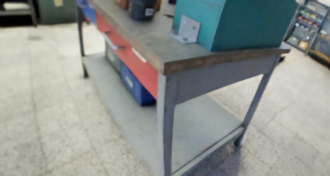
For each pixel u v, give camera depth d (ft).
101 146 2.760
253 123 5.490
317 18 17.923
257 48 2.115
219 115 4.043
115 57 3.456
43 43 3.858
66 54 4.074
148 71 1.410
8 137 1.683
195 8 1.362
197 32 1.425
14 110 2.029
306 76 12.027
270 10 1.811
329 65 19.276
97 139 2.812
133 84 3.102
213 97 5.730
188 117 3.576
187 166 2.690
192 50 1.337
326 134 6.756
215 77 1.872
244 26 1.623
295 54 16.788
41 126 2.224
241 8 1.410
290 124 6.283
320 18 17.759
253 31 1.814
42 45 3.767
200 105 4.044
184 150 2.907
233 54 1.692
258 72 2.797
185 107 3.774
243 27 1.621
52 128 2.353
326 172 4.964
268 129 5.549
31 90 2.554
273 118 6.155
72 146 2.392
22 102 2.242
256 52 2.073
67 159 2.174
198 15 1.372
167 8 2.332
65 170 2.029
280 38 2.529
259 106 6.415
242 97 6.444
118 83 3.385
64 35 4.775
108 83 3.233
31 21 4.400
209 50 1.442
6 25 3.454
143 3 1.382
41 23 4.637
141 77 1.525
